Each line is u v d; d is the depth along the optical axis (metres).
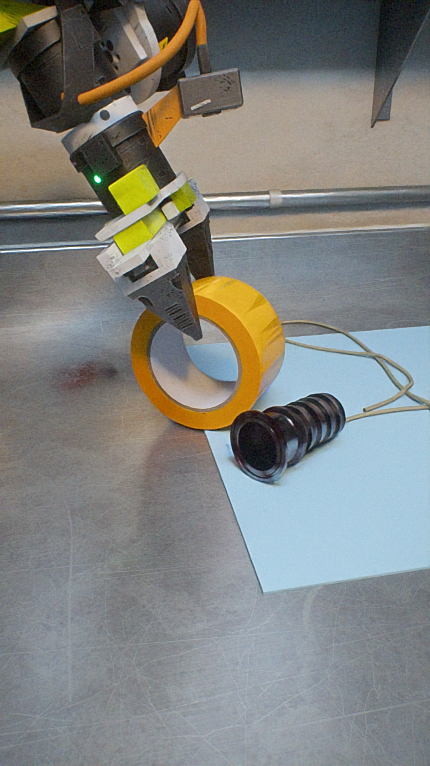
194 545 0.331
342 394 0.517
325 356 0.607
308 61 0.712
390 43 0.686
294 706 0.236
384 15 0.694
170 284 0.360
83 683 0.248
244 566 0.314
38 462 0.421
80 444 0.445
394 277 0.805
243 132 0.730
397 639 0.266
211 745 0.222
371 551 0.320
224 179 0.748
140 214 0.351
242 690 0.243
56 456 0.429
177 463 0.416
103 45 0.401
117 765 0.215
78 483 0.394
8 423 0.482
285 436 0.375
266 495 0.373
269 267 0.765
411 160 0.785
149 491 0.383
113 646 0.266
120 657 0.260
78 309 0.739
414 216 0.817
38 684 0.248
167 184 0.394
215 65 0.694
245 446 0.399
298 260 0.769
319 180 0.772
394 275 0.804
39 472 0.409
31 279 0.714
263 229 0.784
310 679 0.248
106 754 0.219
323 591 0.295
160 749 0.220
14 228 0.724
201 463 0.415
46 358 0.626
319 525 0.343
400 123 0.762
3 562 0.321
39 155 0.697
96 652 0.263
